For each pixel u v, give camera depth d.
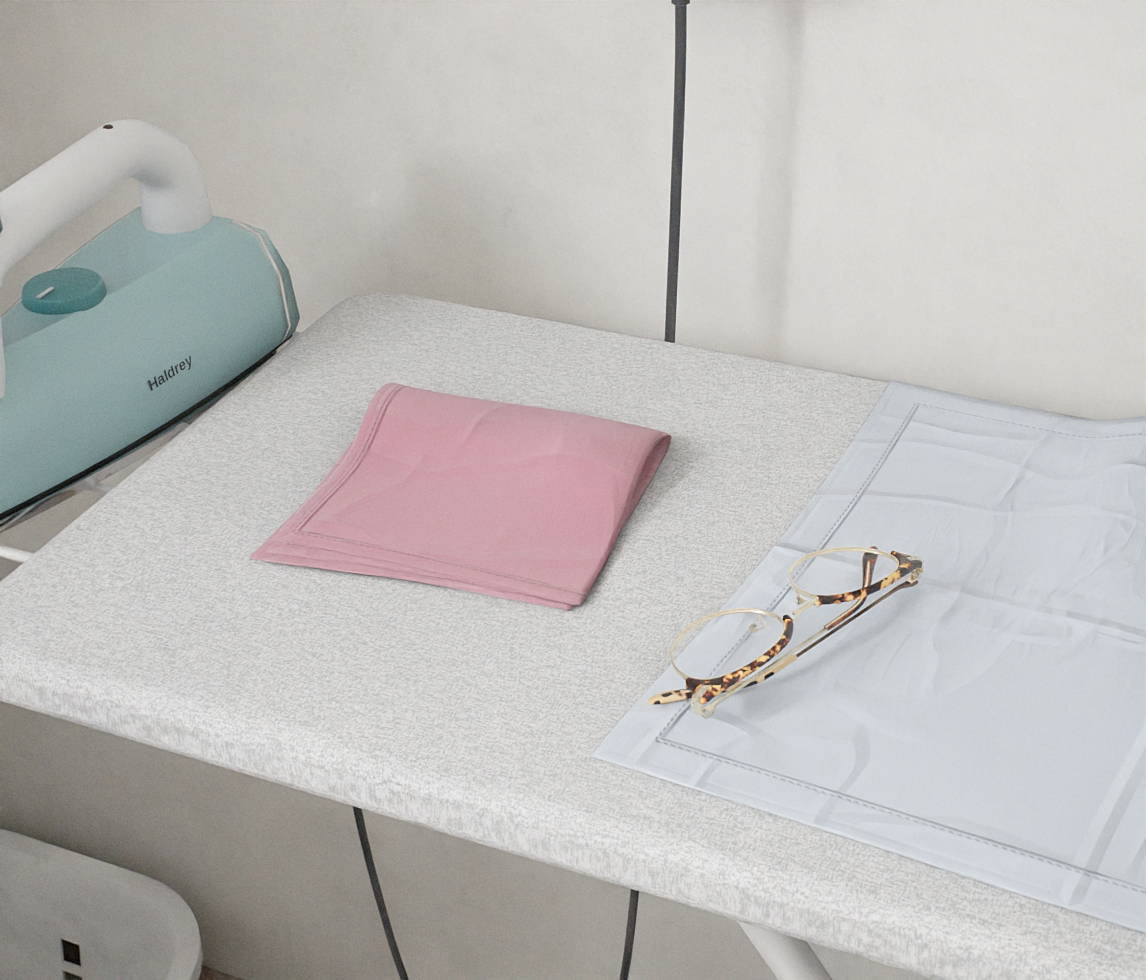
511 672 0.769
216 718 0.754
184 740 0.763
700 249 1.078
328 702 0.756
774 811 0.692
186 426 0.978
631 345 1.005
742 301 1.084
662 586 0.817
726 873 0.674
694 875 0.679
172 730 0.763
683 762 0.717
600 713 0.745
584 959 1.440
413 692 0.760
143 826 1.593
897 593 0.806
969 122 0.972
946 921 0.647
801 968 0.896
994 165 0.979
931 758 0.715
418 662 0.777
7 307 1.342
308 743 0.739
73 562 0.847
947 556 0.828
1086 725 0.728
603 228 1.098
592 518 0.850
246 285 1.008
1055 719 0.732
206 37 1.148
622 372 0.980
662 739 0.728
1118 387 1.013
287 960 1.605
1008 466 0.888
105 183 0.937
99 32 1.181
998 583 0.809
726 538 0.847
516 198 1.113
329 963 1.581
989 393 1.047
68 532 0.868
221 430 0.942
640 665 0.770
